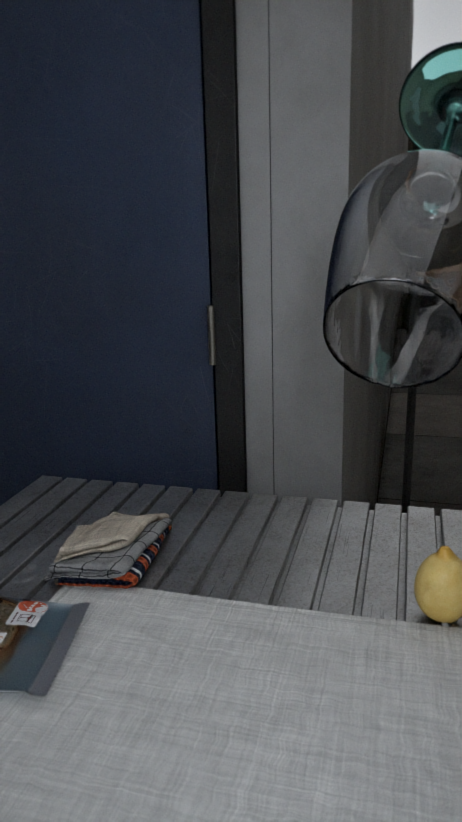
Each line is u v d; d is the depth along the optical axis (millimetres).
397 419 3985
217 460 1168
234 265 1045
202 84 986
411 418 2415
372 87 1355
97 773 517
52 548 873
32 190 1105
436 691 594
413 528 898
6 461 1284
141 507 987
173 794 496
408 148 7090
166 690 605
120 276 1109
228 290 1059
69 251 1120
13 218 1129
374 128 1482
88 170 1069
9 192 1117
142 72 1002
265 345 1078
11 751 541
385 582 771
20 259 1148
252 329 1076
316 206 994
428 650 649
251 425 1127
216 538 887
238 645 665
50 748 543
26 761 530
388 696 589
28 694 605
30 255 1141
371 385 1923
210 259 1068
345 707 578
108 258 1105
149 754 534
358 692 595
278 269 1036
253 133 986
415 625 688
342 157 964
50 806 489
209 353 1095
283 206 1006
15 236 1138
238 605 732
